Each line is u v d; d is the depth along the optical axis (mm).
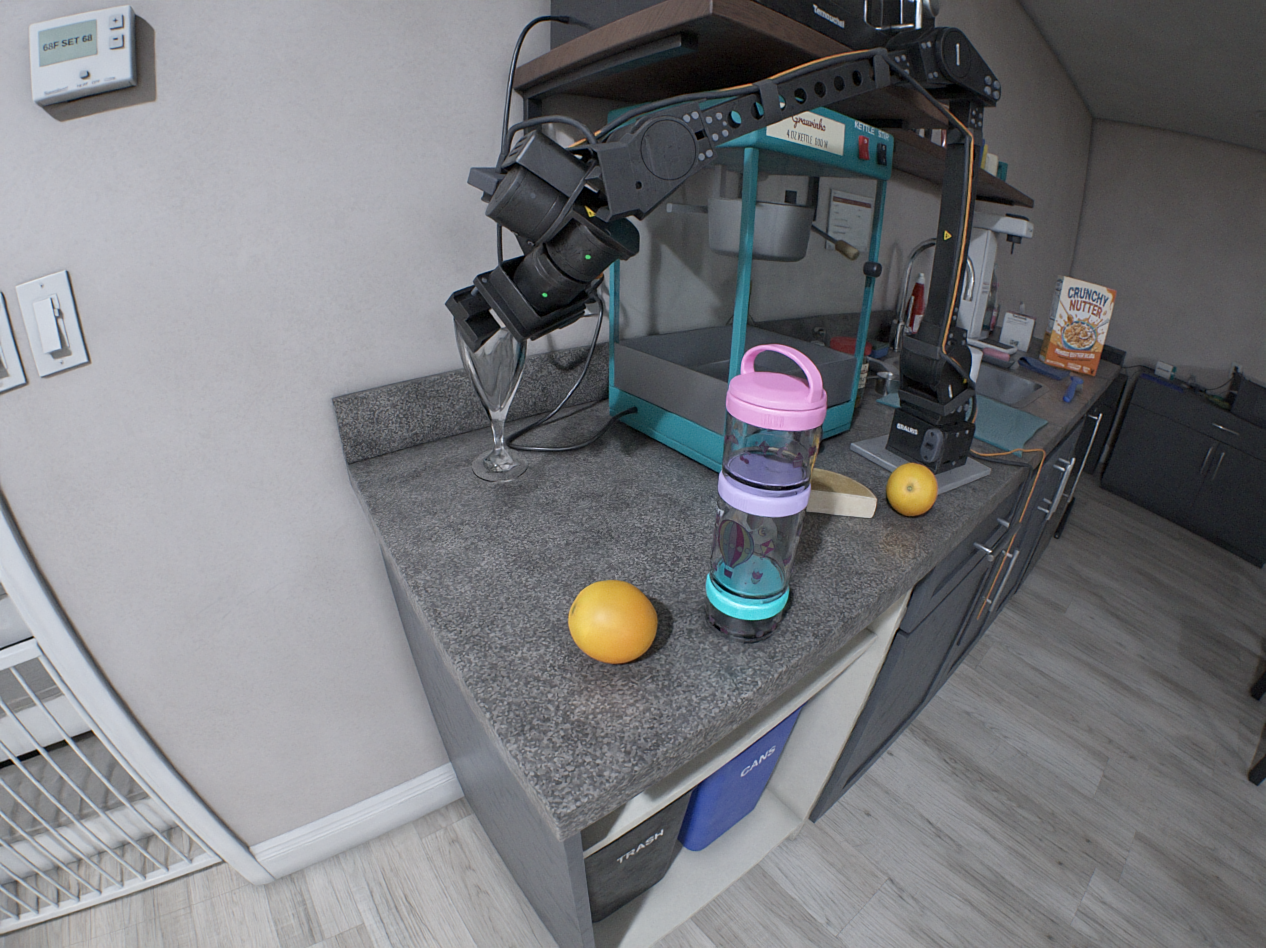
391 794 1044
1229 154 1672
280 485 679
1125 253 2482
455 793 1160
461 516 605
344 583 802
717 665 417
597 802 322
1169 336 2409
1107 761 1140
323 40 461
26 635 952
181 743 699
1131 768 1099
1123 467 2490
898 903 921
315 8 434
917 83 427
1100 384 1337
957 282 562
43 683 846
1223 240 1910
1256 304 1858
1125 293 2574
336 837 982
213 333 545
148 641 617
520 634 444
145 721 645
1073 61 1628
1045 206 2103
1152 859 846
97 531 524
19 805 710
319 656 821
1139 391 2299
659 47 431
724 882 920
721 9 356
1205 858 789
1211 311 2122
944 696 1440
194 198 462
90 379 461
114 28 293
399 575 532
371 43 496
